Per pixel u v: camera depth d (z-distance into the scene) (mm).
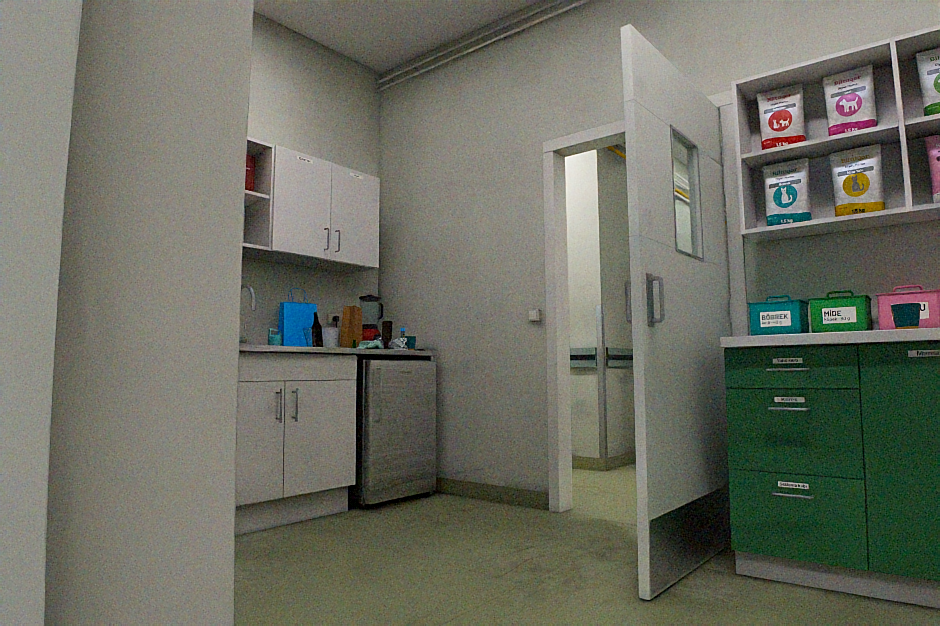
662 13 3102
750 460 2178
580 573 2270
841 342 1995
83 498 363
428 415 3712
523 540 2731
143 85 409
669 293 2253
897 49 2303
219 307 444
